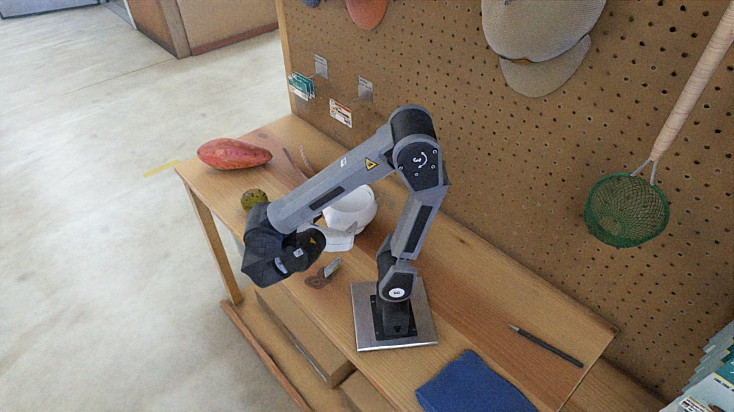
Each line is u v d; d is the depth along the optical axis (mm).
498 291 878
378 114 1062
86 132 2795
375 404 1263
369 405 1261
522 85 711
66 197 2330
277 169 1186
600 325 816
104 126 2843
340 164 585
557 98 687
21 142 2728
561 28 549
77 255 2025
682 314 701
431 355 780
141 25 3900
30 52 3746
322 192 587
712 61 447
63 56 3668
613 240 610
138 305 1814
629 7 552
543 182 785
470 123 850
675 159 597
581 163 709
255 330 1582
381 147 539
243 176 1167
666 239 661
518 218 874
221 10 3567
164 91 3174
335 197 593
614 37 582
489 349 786
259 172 1178
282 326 1534
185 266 1962
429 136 516
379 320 820
